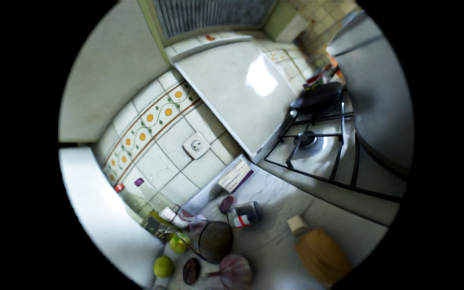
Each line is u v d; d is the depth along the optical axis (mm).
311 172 142
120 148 171
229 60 309
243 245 85
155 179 222
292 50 575
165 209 152
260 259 53
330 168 112
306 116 328
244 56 336
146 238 100
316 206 76
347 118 139
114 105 134
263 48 420
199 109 290
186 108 273
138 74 151
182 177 259
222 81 293
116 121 164
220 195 265
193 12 142
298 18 232
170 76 249
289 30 363
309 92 346
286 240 63
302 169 167
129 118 191
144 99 214
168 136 250
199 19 188
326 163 127
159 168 232
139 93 203
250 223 105
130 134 193
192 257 79
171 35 189
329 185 93
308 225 63
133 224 102
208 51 280
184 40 256
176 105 261
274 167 245
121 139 175
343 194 63
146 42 94
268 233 87
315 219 63
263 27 407
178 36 217
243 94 316
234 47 323
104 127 127
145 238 97
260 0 161
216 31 308
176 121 261
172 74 251
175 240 104
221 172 294
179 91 264
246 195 199
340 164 99
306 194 104
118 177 154
